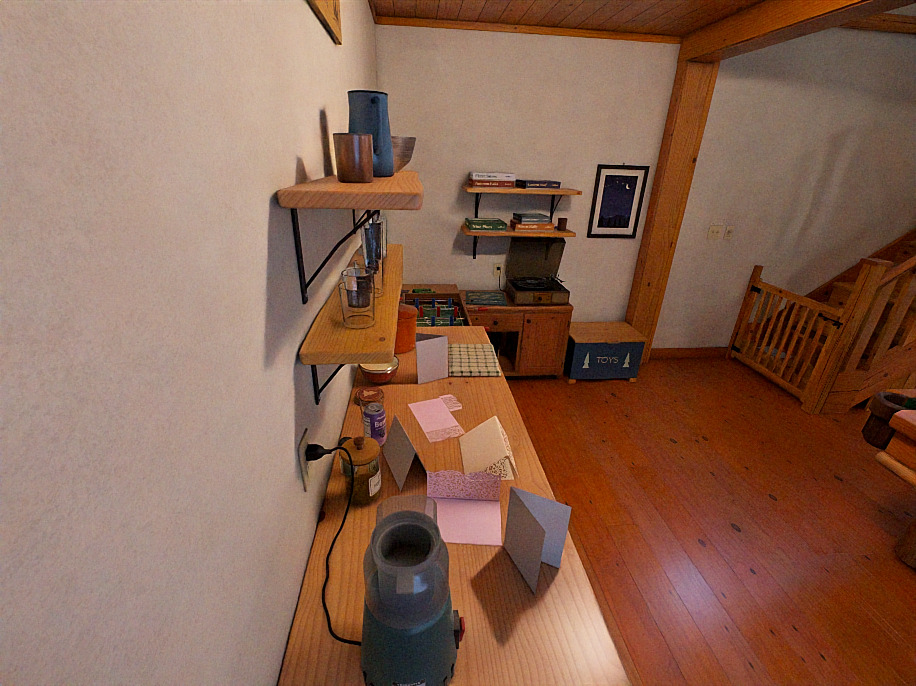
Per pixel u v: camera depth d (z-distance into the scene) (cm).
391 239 329.0
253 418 60.5
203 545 45.6
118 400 32.8
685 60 284.8
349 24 159.0
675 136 303.5
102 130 31.3
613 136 312.5
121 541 32.8
